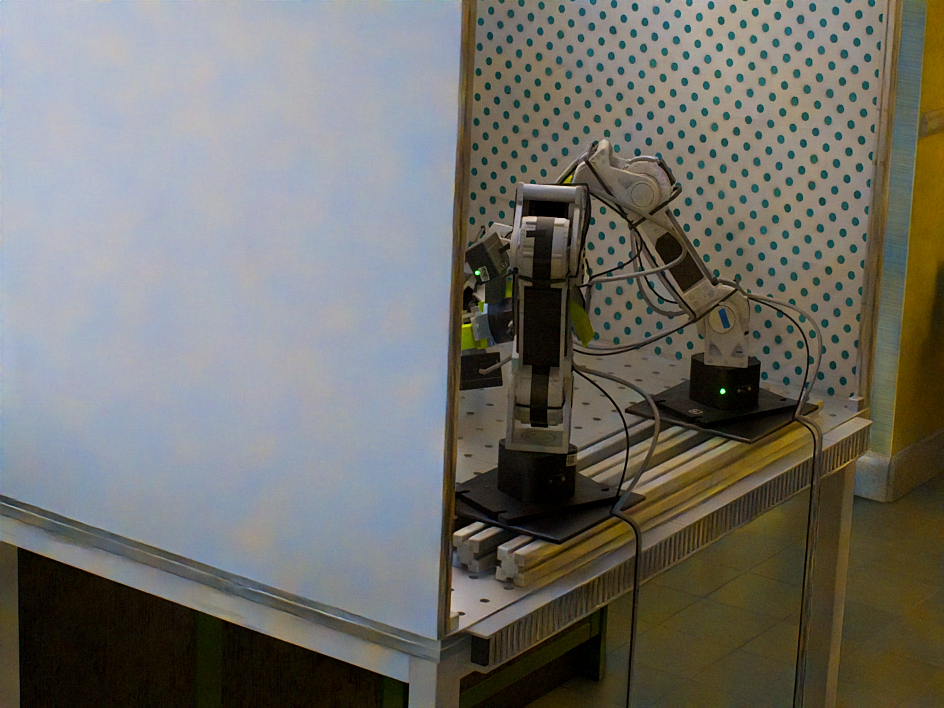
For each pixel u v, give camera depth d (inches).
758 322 148.91
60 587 140.18
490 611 112.58
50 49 116.11
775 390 142.09
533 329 118.45
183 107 112.04
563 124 154.30
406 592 109.41
